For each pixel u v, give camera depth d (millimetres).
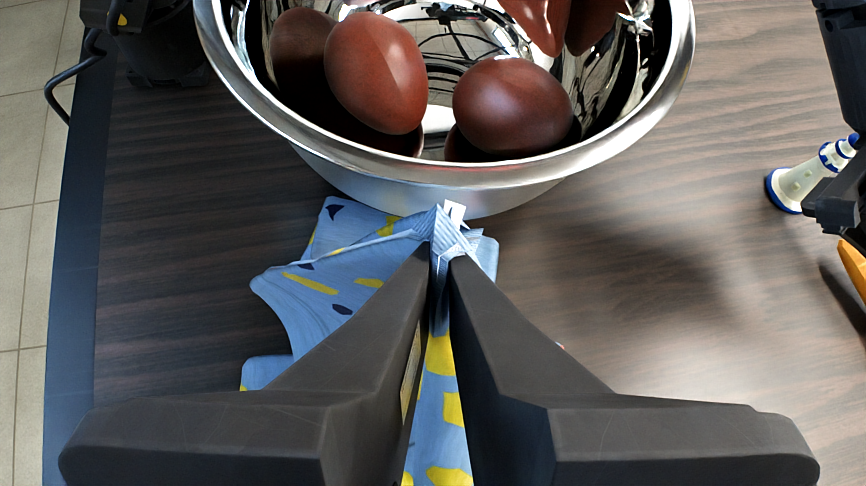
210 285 295
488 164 192
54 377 272
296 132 191
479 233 123
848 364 303
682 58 219
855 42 203
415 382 107
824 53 405
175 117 335
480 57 359
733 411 51
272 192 320
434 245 114
